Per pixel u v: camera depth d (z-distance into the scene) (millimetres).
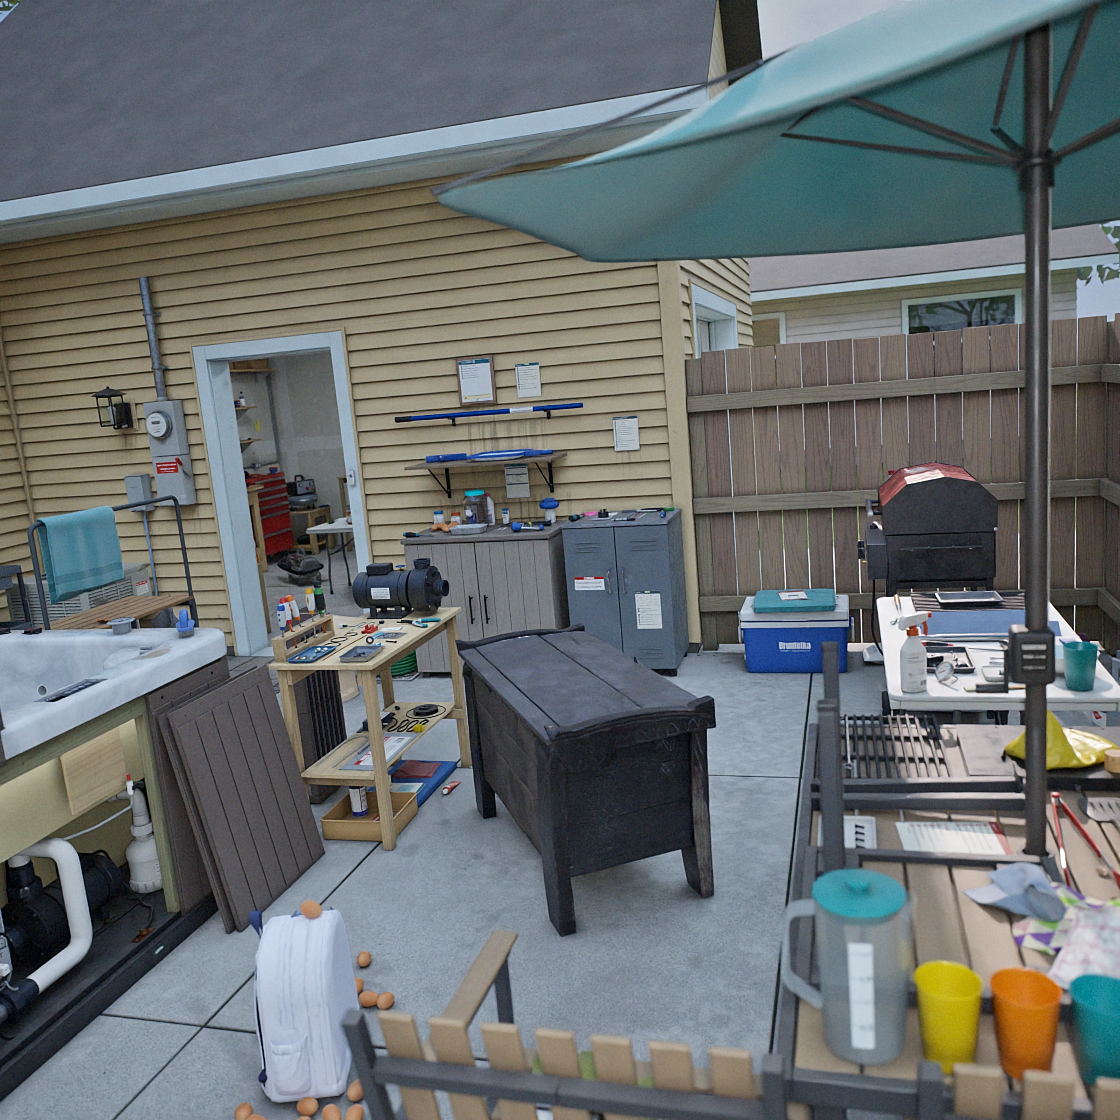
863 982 1336
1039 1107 1116
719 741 4540
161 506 6847
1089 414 5207
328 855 3733
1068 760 2161
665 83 5027
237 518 6768
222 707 3369
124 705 3027
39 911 2994
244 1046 2655
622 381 5800
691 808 3144
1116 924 1523
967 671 2910
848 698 4965
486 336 5957
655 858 3493
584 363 5842
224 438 6655
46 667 3645
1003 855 1837
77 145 6406
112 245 6532
